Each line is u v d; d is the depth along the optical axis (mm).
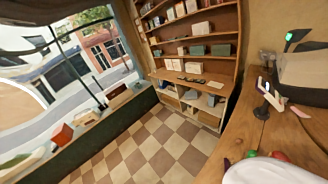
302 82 254
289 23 372
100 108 1523
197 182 251
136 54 1973
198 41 983
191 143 1181
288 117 268
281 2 358
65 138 1034
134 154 1265
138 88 1840
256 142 275
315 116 244
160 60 1739
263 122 321
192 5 720
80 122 1232
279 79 343
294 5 345
